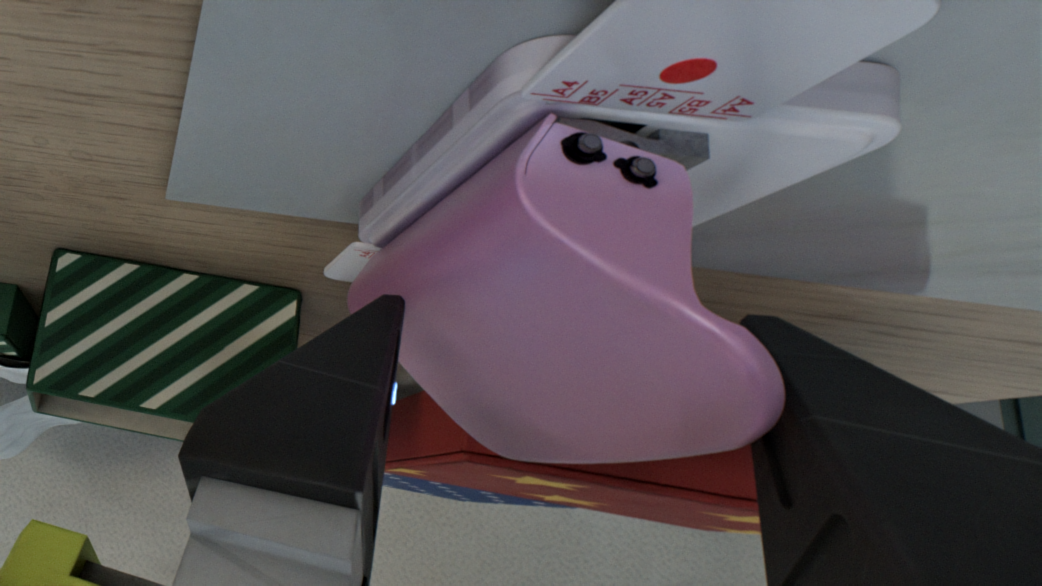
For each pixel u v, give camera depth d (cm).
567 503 26.1
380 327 12.5
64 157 17.8
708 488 18.9
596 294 9.5
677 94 9.2
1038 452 7.5
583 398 11.2
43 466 56.9
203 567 9.7
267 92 12.8
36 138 17.1
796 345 9.9
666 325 8.9
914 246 13.5
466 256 11.1
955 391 21.3
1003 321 16.4
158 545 54.1
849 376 9.1
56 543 12.0
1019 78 9.2
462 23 10.2
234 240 21.0
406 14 10.2
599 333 10.0
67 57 13.5
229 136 14.5
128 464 56.1
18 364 35.8
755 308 18.4
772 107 9.1
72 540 12.0
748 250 14.9
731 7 7.7
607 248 9.1
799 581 8.5
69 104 15.2
